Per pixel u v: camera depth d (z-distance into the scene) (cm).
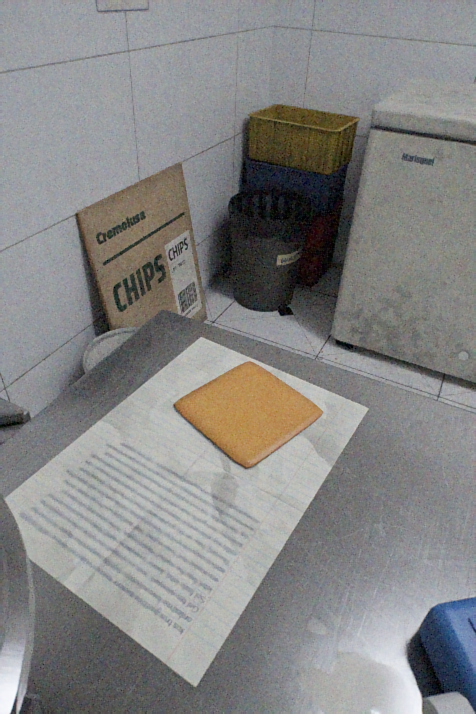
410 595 28.6
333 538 31.2
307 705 24.1
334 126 209.3
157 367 43.5
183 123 166.9
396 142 143.3
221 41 172.0
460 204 144.5
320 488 34.2
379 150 146.6
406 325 173.6
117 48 129.8
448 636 24.0
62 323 144.0
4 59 102.7
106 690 24.3
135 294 161.1
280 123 194.3
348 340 188.1
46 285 133.5
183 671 25.0
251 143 205.1
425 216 150.8
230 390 41.1
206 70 169.3
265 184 210.3
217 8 163.8
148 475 34.4
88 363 145.5
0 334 124.6
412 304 168.3
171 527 31.3
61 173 126.0
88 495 32.9
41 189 121.9
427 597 28.5
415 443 37.8
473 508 33.4
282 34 202.4
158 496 33.1
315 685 24.8
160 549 30.1
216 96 180.1
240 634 26.5
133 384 41.7
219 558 29.8
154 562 29.5
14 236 119.0
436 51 182.2
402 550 30.8
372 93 199.1
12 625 13.3
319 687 24.7
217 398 40.3
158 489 33.5
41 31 108.4
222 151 196.7
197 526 31.5
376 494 34.0
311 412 39.5
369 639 26.6
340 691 24.6
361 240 164.2
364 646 26.3
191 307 192.5
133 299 160.6
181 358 44.6
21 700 12.6
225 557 29.9
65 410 39.0
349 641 26.5
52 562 29.2
